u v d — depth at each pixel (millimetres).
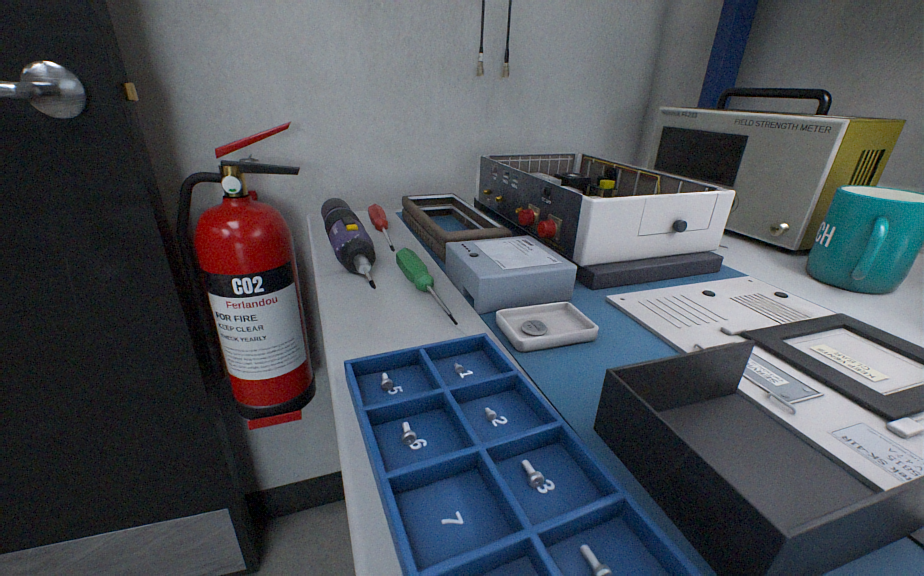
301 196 798
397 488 202
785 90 554
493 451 218
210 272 661
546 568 163
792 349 318
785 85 692
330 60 722
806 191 501
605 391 233
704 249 473
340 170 802
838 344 335
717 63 732
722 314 375
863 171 511
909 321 386
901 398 270
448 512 196
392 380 282
